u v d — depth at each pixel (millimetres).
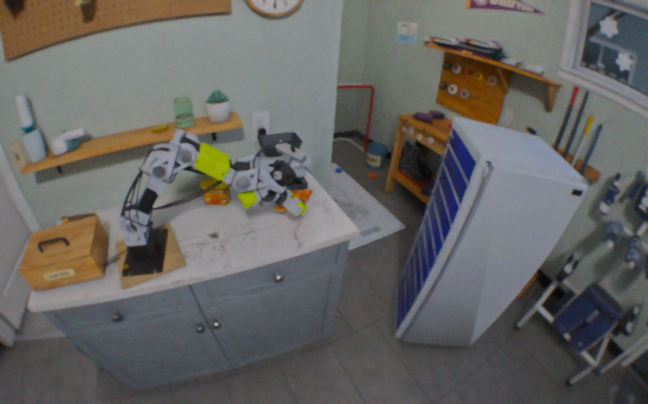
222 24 762
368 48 3118
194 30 734
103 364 738
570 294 1250
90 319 619
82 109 683
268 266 806
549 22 1183
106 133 763
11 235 1199
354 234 869
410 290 1314
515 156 754
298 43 902
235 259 740
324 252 894
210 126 814
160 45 711
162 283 642
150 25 663
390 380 1159
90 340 659
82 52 598
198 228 837
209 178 941
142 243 644
